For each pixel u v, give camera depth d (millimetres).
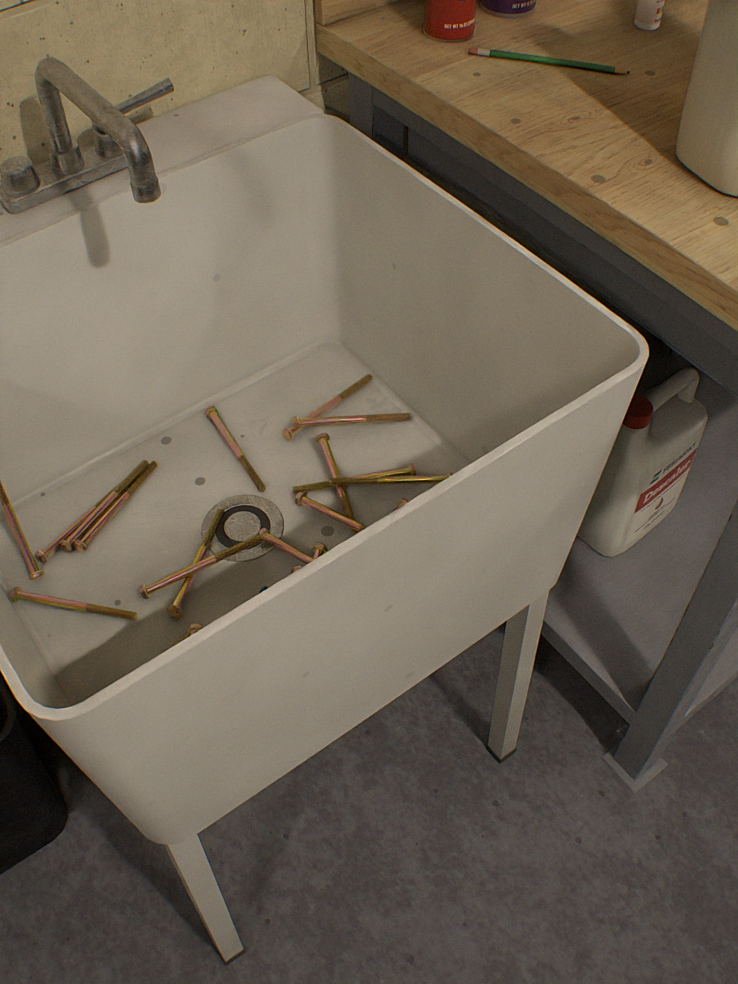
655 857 1353
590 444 804
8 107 908
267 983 1256
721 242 797
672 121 919
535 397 936
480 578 861
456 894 1329
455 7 989
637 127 911
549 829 1384
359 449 1118
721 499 1543
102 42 924
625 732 1477
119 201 923
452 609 871
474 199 1124
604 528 1421
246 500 1073
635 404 1266
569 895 1323
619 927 1293
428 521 705
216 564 1022
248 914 1314
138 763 681
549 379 904
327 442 1094
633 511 1379
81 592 1002
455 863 1356
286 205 1057
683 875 1335
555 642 1414
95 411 1068
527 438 715
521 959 1271
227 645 640
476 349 981
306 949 1284
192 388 1140
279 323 1164
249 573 1015
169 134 986
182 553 1031
